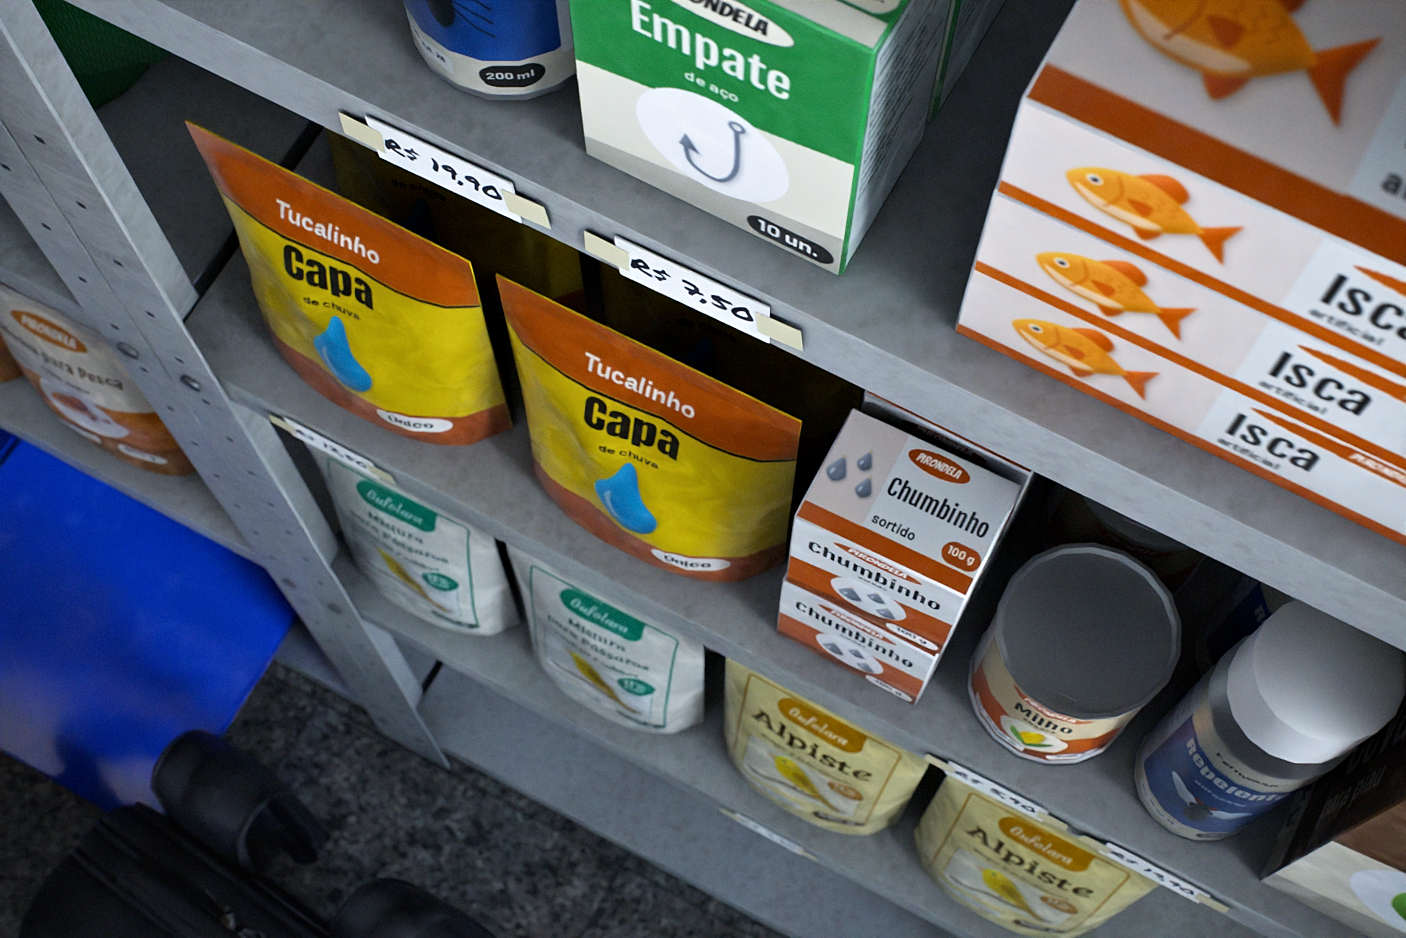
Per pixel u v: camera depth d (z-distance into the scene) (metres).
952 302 0.518
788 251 0.523
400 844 1.698
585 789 1.616
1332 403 0.447
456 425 0.868
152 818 1.295
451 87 0.540
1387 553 0.494
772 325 0.529
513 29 0.503
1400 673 0.658
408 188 0.826
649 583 0.865
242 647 1.564
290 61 0.543
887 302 0.518
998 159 0.534
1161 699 0.849
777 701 1.069
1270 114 0.401
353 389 0.857
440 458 0.886
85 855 1.290
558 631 1.133
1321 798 0.778
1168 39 0.407
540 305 0.736
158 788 1.257
